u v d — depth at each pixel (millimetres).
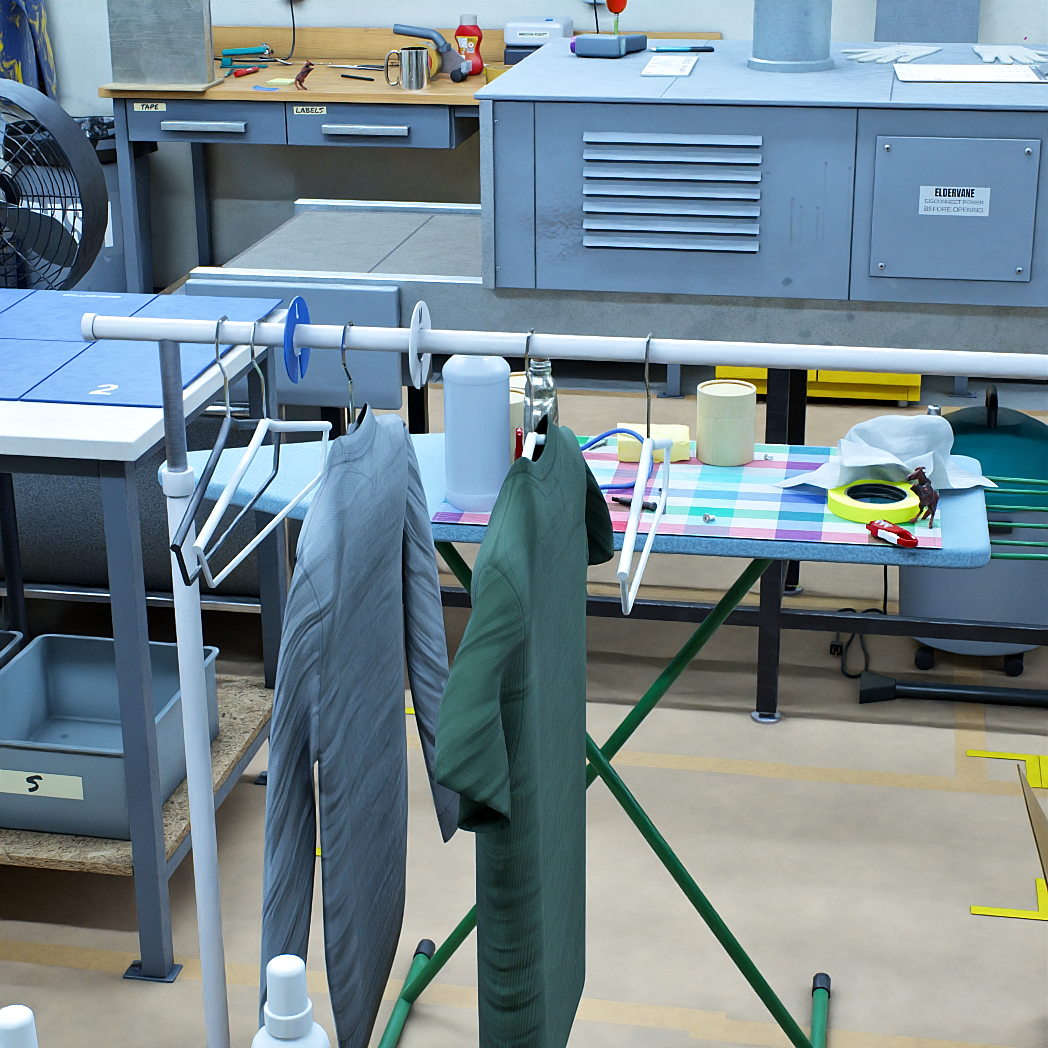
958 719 4040
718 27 6444
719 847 3567
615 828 3635
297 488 2706
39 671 3554
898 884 3443
